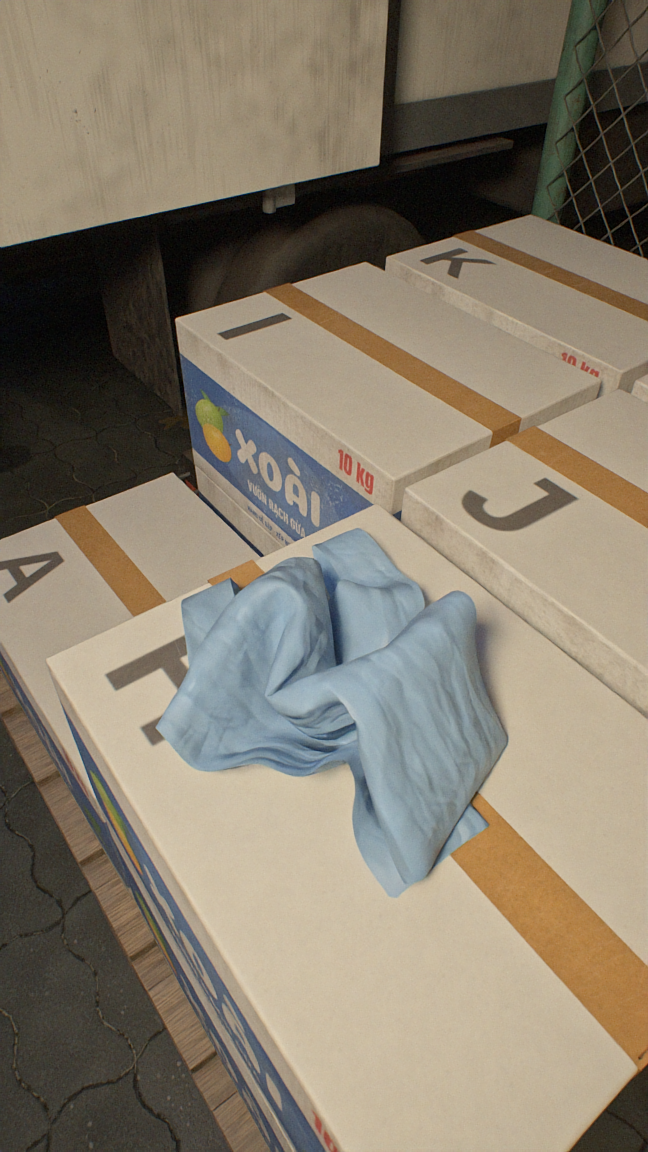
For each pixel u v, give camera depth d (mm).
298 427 907
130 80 917
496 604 662
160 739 557
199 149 1017
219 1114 803
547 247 1272
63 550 1078
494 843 501
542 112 1581
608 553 713
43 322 2433
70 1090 926
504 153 2005
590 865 491
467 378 950
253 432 1006
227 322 1054
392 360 981
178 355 1701
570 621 658
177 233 2079
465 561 747
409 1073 405
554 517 751
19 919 1075
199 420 1137
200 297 1580
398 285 1152
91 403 2082
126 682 594
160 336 1406
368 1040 417
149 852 535
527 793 529
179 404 1472
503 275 1185
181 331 1060
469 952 451
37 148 898
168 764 541
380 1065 408
